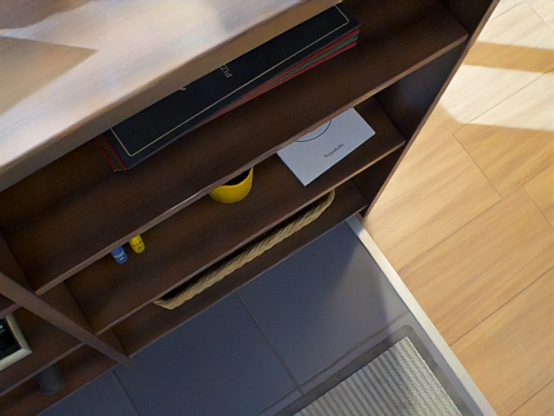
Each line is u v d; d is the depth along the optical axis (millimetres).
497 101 1607
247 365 1380
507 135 1580
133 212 700
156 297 998
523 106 1608
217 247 1023
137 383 1354
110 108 421
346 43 768
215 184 718
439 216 1506
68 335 968
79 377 1266
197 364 1374
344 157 1081
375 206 1504
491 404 1382
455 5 788
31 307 684
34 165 422
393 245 1478
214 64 453
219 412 1347
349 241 1475
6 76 422
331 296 1435
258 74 736
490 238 1497
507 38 1667
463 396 1385
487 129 1582
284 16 453
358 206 1408
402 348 1404
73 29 435
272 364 1383
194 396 1353
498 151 1566
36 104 417
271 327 1407
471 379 1395
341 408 1358
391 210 1503
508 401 1386
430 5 803
